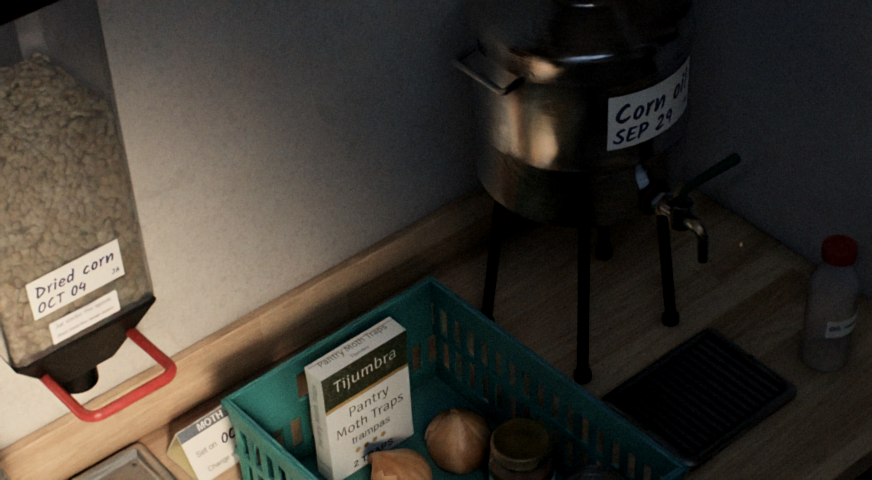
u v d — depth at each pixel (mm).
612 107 1804
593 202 1885
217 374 2046
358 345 1874
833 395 2032
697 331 2125
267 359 2093
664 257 2066
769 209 2243
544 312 2161
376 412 1930
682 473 1739
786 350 2094
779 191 2211
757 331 2121
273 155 1952
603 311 2158
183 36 1777
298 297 2074
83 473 1954
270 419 1898
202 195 1909
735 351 2076
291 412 1917
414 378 2045
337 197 2059
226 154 1902
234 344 2039
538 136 1840
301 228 2044
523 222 2298
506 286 2200
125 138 1793
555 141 1836
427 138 2115
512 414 2026
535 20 1792
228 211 1948
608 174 1862
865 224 2108
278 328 2078
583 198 1881
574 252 2247
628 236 2269
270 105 1910
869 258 2130
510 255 2247
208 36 1800
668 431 1978
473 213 2221
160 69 1778
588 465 1806
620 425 1793
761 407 2000
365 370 1878
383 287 2173
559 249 2253
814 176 2143
